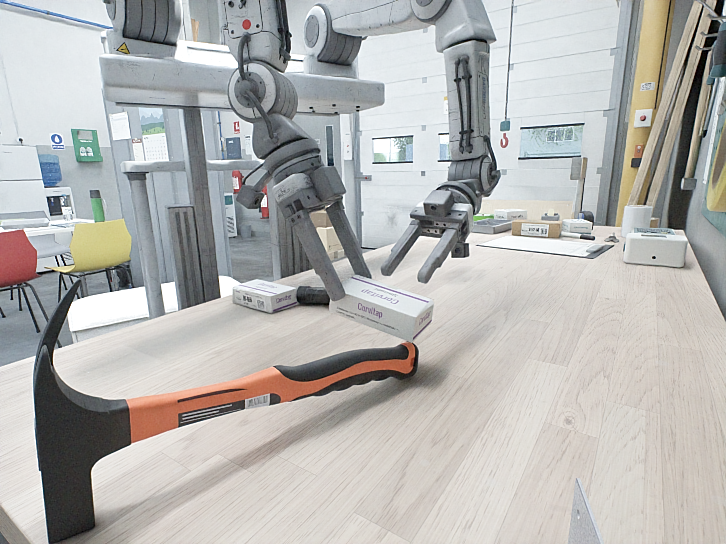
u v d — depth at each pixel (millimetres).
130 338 611
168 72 695
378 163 5520
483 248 1224
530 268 973
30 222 3108
